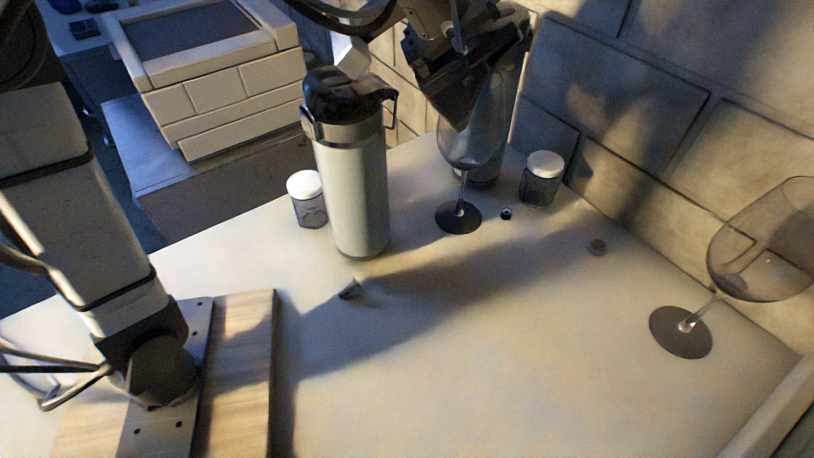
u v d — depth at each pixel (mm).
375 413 442
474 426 432
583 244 587
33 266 278
